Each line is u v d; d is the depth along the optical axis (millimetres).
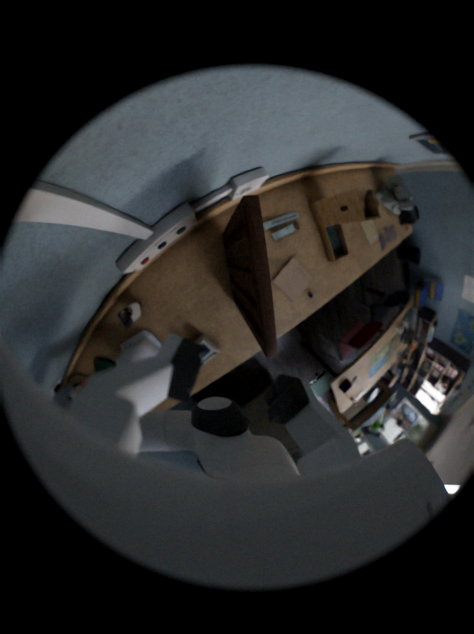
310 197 443
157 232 238
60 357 245
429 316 1698
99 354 465
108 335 454
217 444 221
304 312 647
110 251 183
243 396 1939
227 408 256
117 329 459
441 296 1357
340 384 1280
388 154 200
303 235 507
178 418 299
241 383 1926
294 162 262
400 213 523
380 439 2902
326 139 142
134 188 100
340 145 172
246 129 88
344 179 419
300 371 2132
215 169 171
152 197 145
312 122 83
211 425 227
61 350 232
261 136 113
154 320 494
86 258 131
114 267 252
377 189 457
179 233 290
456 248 693
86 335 361
